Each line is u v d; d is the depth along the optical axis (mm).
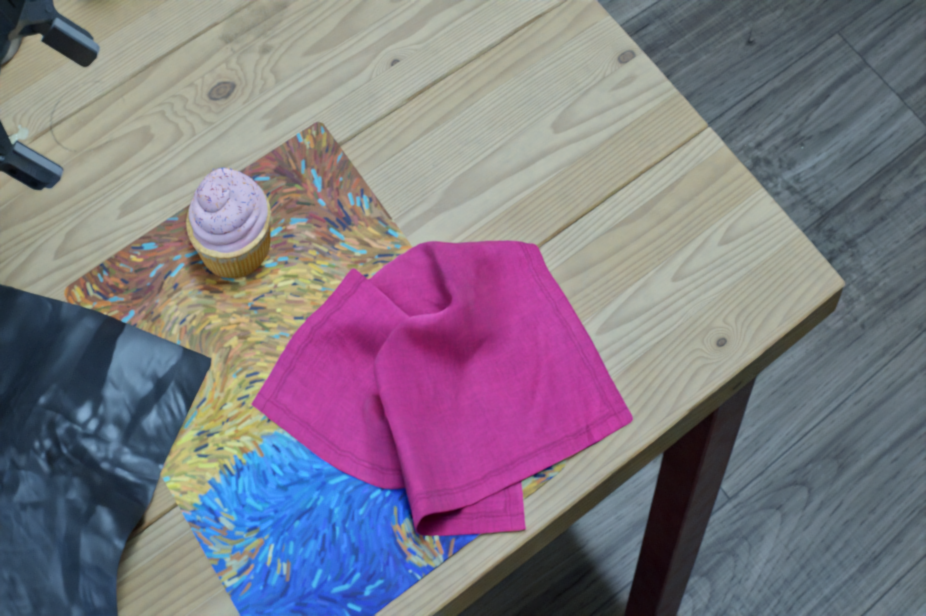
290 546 848
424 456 851
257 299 934
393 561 842
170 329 925
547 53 1033
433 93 1017
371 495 863
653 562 1349
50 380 888
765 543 1622
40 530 841
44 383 887
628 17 2021
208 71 1035
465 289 891
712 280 934
